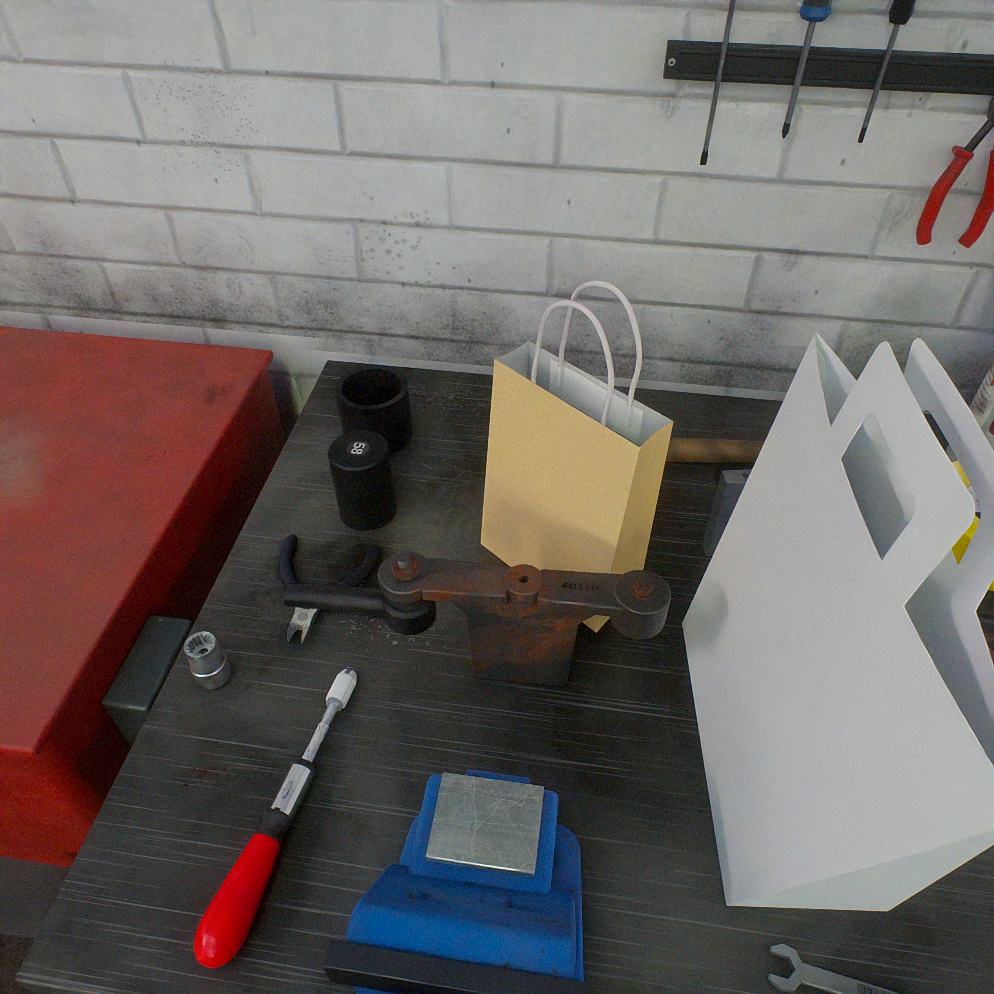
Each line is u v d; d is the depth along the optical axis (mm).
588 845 584
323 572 765
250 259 957
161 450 866
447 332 989
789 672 509
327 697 654
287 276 966
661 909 554
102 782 730
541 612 607
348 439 771
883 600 409
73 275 1011
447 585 595
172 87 825
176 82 821
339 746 639
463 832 473
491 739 643
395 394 900
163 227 943
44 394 935
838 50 706
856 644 432
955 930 544
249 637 712
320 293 976
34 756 626
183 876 569
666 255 876
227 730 648
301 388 1089
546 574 602
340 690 655
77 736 685
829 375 558
